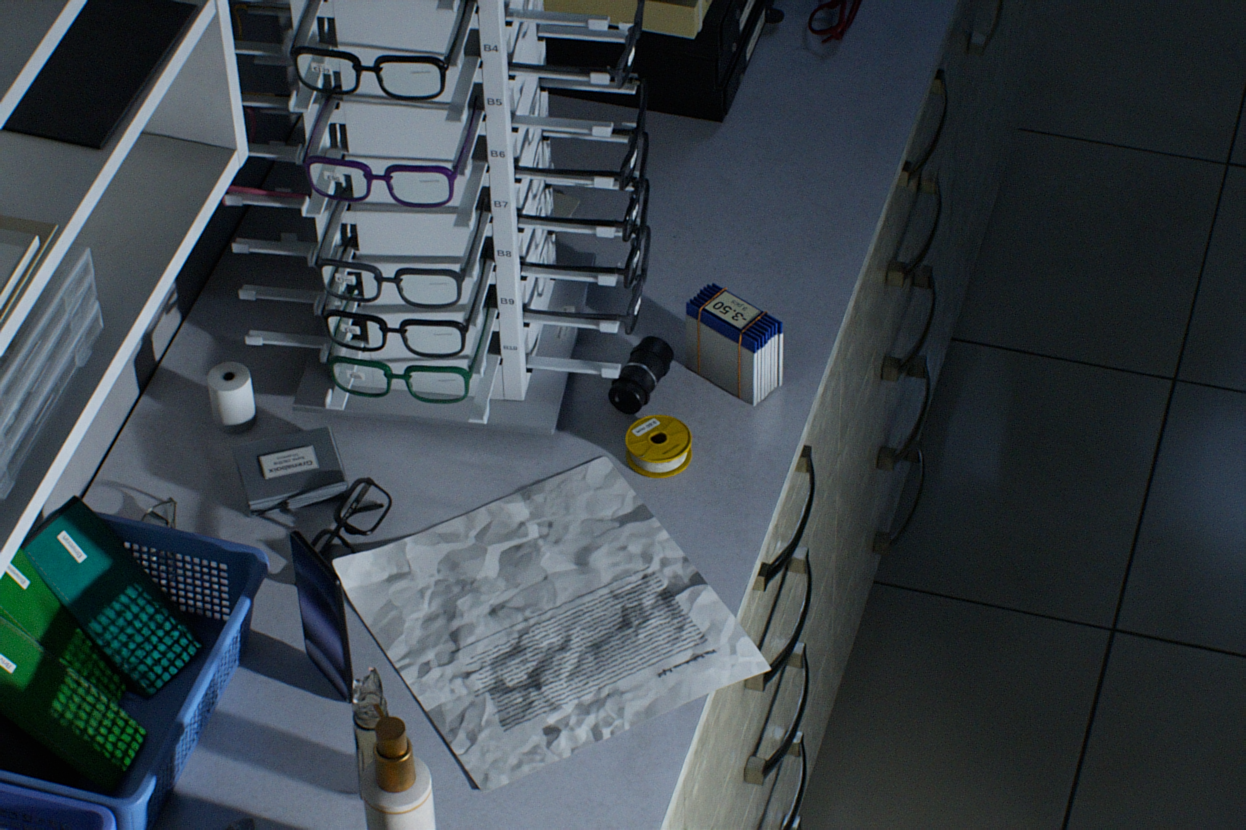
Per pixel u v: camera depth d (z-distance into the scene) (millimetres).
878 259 3402
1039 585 3963
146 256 2514
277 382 3046
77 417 2386
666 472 2942
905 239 3569
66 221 2304
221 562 2769
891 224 3446
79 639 2747
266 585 2858
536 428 2963
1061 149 4560
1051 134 4588
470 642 2802
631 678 2768
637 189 2866
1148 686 3841
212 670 2659
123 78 2415
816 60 3376
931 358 3980
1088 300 4332
